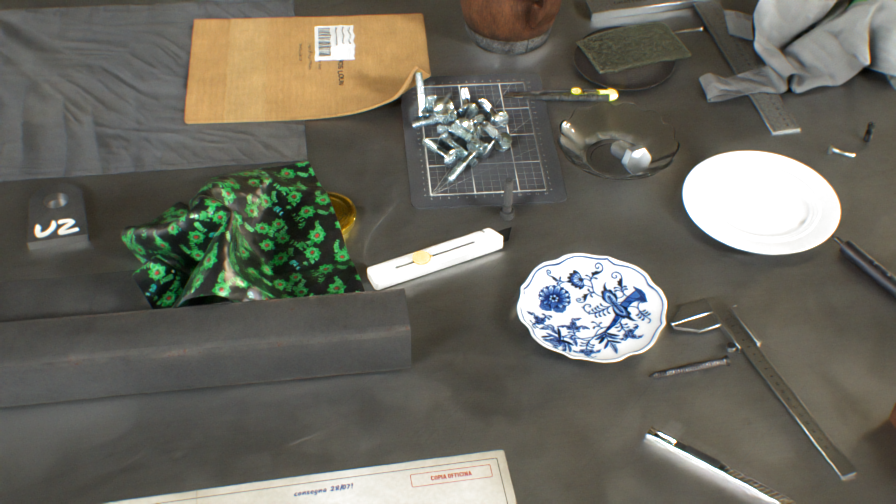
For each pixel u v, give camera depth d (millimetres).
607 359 1230
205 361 1187
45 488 1136
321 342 1190
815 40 1584
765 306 1307
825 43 1578
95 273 1325
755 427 1196
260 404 1205
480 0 1558
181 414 1196
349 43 1617
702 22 1668
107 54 1595
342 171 1447
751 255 1359
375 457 1163
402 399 1212
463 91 1536
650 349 1262
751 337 1269
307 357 1202
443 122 1472
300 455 1164
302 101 1529
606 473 1155
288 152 1468
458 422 1193
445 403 1209
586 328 1270
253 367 1202
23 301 1282
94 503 1126
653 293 1297
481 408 1206
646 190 1432
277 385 1222
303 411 1200
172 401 1207
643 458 1168
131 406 1202
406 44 1618
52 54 1592
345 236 1371
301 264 1335
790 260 1355
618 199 1420
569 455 1168
